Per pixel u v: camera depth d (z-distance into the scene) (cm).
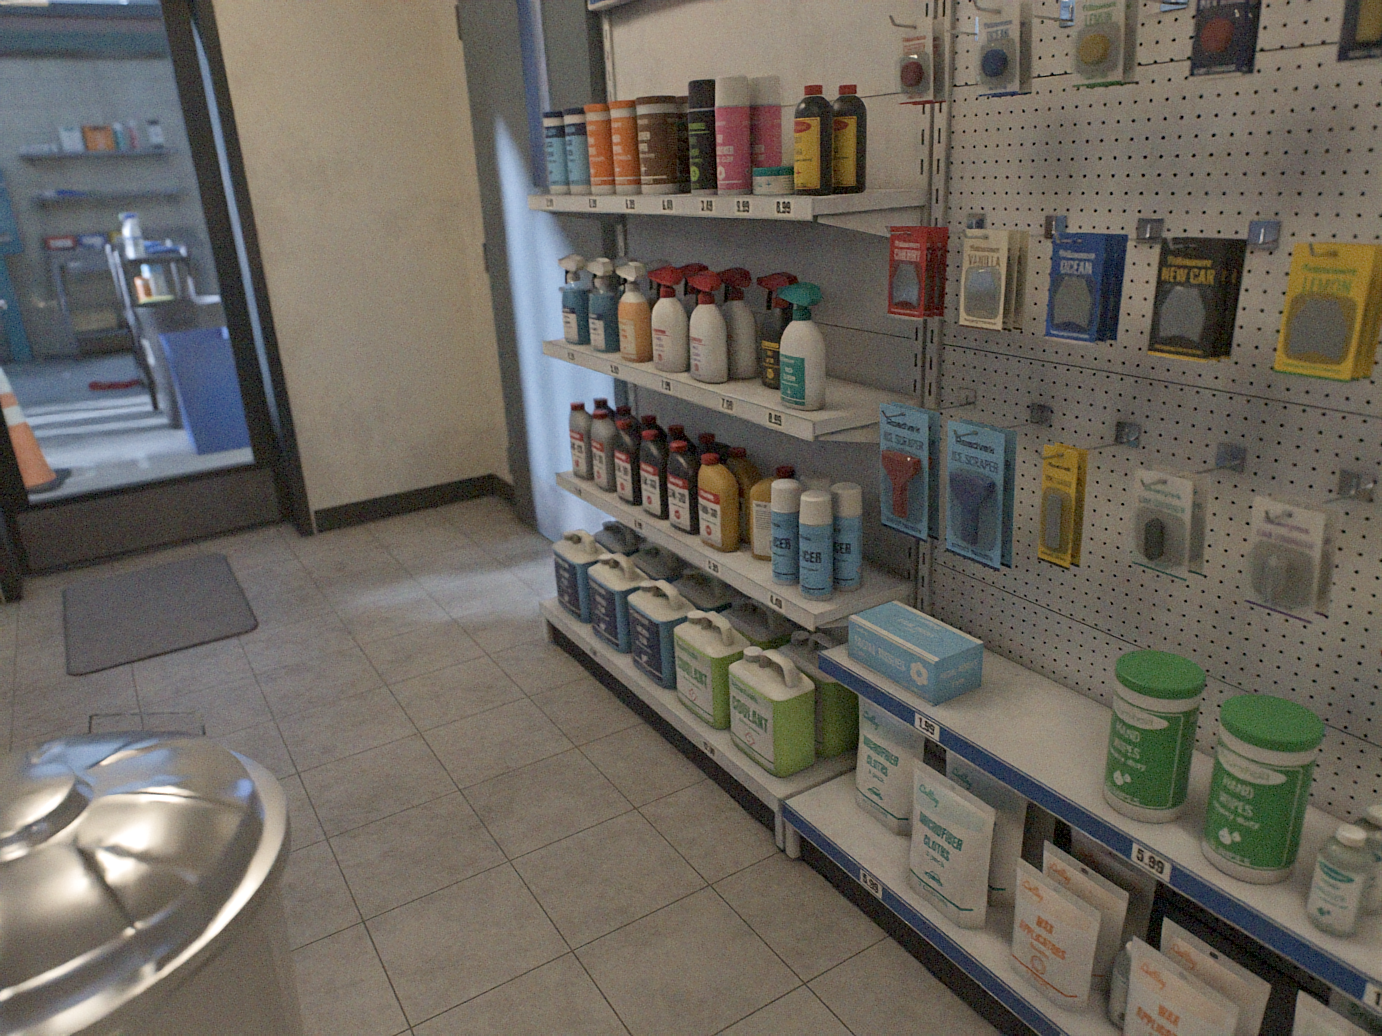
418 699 272.8
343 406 395.8
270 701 275.8
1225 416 140.8
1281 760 121.3
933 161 174.7
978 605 191.1
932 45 154.3
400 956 183.7
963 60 165.6
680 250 253.9
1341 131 120.4
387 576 357.2
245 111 350.2
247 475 403.8
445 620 319.9
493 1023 168.3
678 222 251.8
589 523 344.9
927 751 213.3
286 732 259.9
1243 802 125.3
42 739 262.6
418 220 391.8
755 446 244.6
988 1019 164.1
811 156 168.6
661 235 260.2
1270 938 122.4
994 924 165.2
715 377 211.3
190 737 123.8
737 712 213.2
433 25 375.3
